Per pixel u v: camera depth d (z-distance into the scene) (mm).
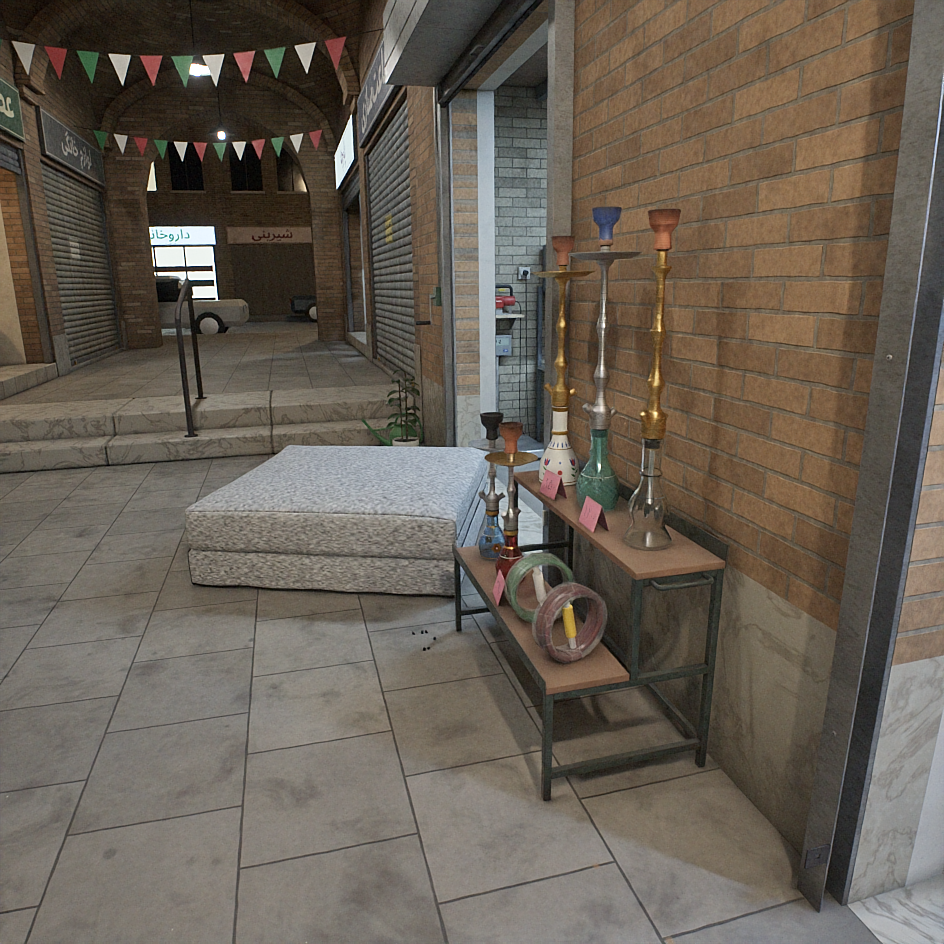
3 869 1470
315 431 5266
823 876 1325
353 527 2718
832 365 1302
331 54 5631
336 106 10421
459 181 3975
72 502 4093
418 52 3290
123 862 1494
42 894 1408
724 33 1519
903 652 1219
